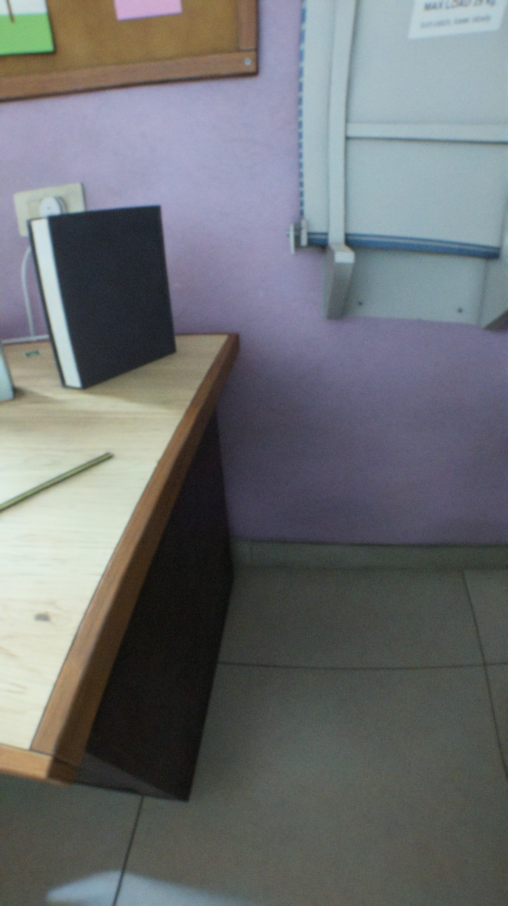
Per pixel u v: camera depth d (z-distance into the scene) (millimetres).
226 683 812
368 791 592
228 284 649
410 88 391
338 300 560
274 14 391
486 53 367
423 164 447
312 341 702
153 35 404
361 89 396
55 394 459
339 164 454
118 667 320
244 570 1080
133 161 514
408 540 997
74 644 200
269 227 579
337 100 399
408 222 508
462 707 720
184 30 399
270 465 886
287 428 823
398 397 755
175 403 424
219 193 546
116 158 511
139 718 359
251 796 596
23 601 223
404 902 466
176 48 410
